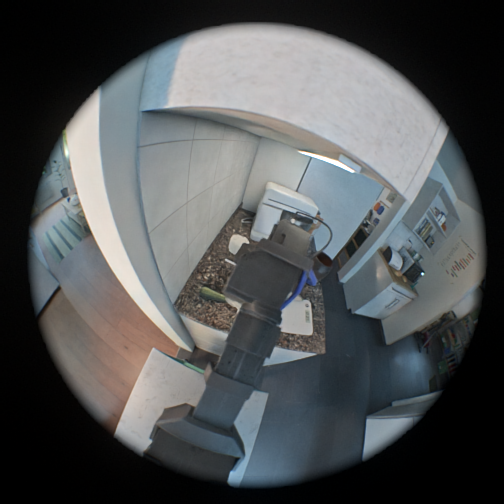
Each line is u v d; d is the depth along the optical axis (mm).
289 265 152
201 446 51
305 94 67
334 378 1092
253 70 57
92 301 833
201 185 347
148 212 193
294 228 179
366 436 449
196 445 51
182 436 54
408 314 1293
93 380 384
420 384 860
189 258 458
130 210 159
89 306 781
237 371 106
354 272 1989
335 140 89
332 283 2168
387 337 1505
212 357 1041
